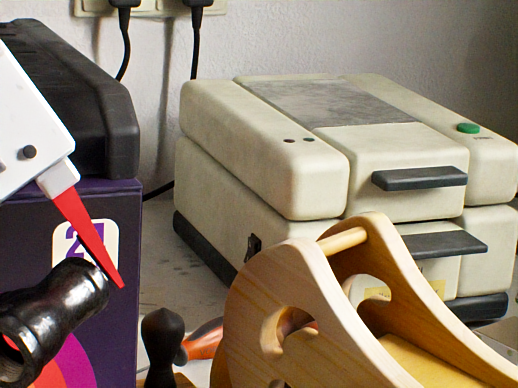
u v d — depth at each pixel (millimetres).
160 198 1240
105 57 1169
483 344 687
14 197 610
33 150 535
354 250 718
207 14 1187
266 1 1215
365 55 1279
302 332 674
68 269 573
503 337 892
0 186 537
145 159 1220
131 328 660
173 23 1185
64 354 649
